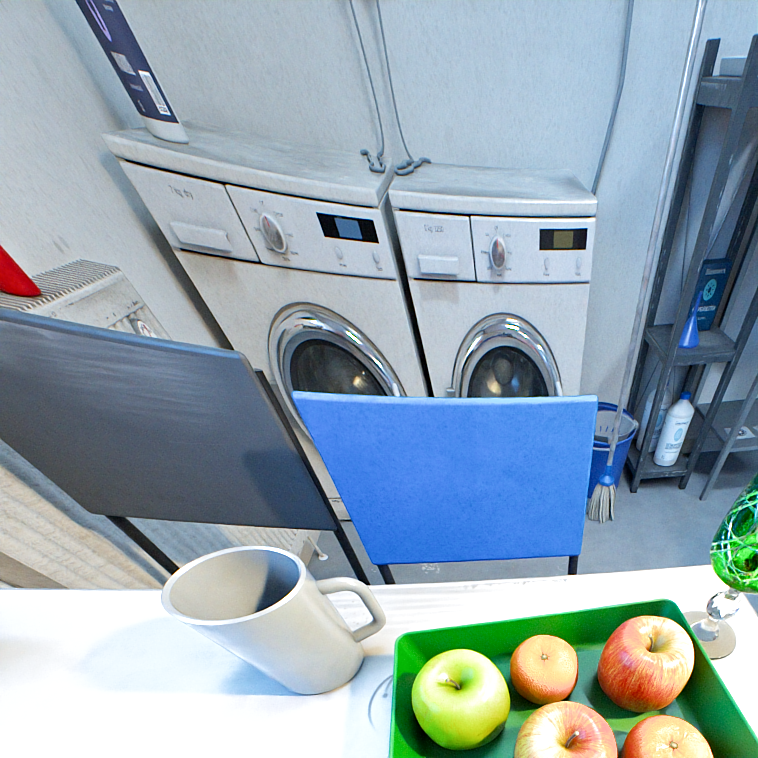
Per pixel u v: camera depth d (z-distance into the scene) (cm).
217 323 125.0
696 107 126.6
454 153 129.1
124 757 25.8
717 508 179.9
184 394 52.2
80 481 61.5
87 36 107.6
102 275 84.6
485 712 21.5
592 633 30.8
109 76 110.2
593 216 105.5
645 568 153.8
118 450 57.8
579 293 115.4
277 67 119.6
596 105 126.5
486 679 21.8
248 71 120.0
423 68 120.1
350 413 45.4
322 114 124.0
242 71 120.1
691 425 200.4
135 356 49.8
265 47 117.9
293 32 116.6
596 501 166.4
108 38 93.0
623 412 178.3
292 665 24.8
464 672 22.6
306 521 65.0
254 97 122.4
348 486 51.5
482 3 115.3
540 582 37.2
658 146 133.0
